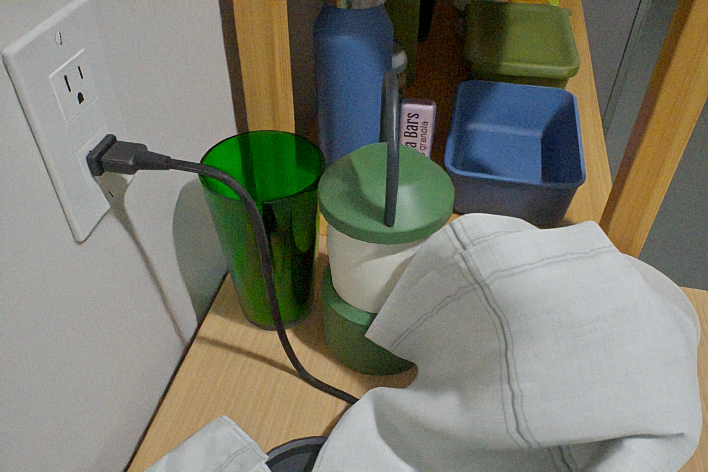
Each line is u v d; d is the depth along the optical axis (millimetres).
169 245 476
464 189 629
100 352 399
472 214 365
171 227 475
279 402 464
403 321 417
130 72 387
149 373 473
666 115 478
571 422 317
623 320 315
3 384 312
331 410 460
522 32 850
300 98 789
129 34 380
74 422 381
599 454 335
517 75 780
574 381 317
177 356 521
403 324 420
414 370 487
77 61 323
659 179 516
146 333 459
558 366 319
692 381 326
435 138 771
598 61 1274
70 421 376
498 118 775
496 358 345
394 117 350
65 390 366
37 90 297
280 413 457
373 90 595
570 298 320
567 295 321
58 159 320
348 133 622
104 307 396
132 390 450
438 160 736
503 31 852
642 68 2825
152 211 441
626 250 570
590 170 723
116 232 397
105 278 392
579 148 645
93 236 372
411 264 392
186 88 467
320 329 517
